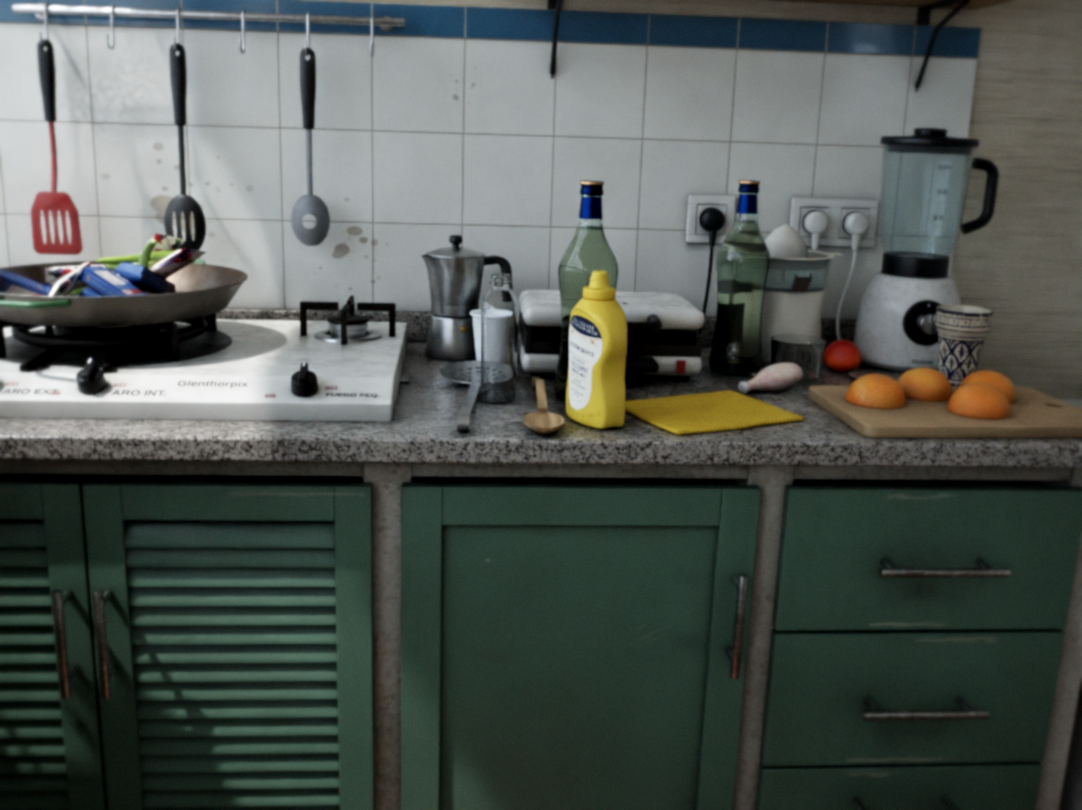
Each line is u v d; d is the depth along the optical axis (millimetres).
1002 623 1416
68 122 1727
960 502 1368
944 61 1802
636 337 1670
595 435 1303
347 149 1769
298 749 1391
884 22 1788
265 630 1353
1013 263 1906
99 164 1747
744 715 1443
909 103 1816
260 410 1320
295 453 1257
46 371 1348
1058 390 1972
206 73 1724
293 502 1305
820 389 1510
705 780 1442
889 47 1788
